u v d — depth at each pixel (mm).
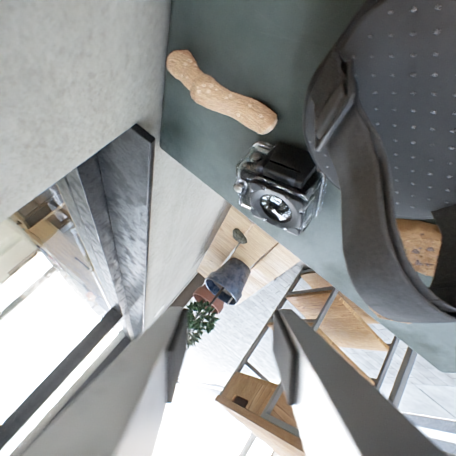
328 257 328
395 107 138
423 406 2534
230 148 300
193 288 2420
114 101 259
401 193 165
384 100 139
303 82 210
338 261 323
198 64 252
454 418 2368
